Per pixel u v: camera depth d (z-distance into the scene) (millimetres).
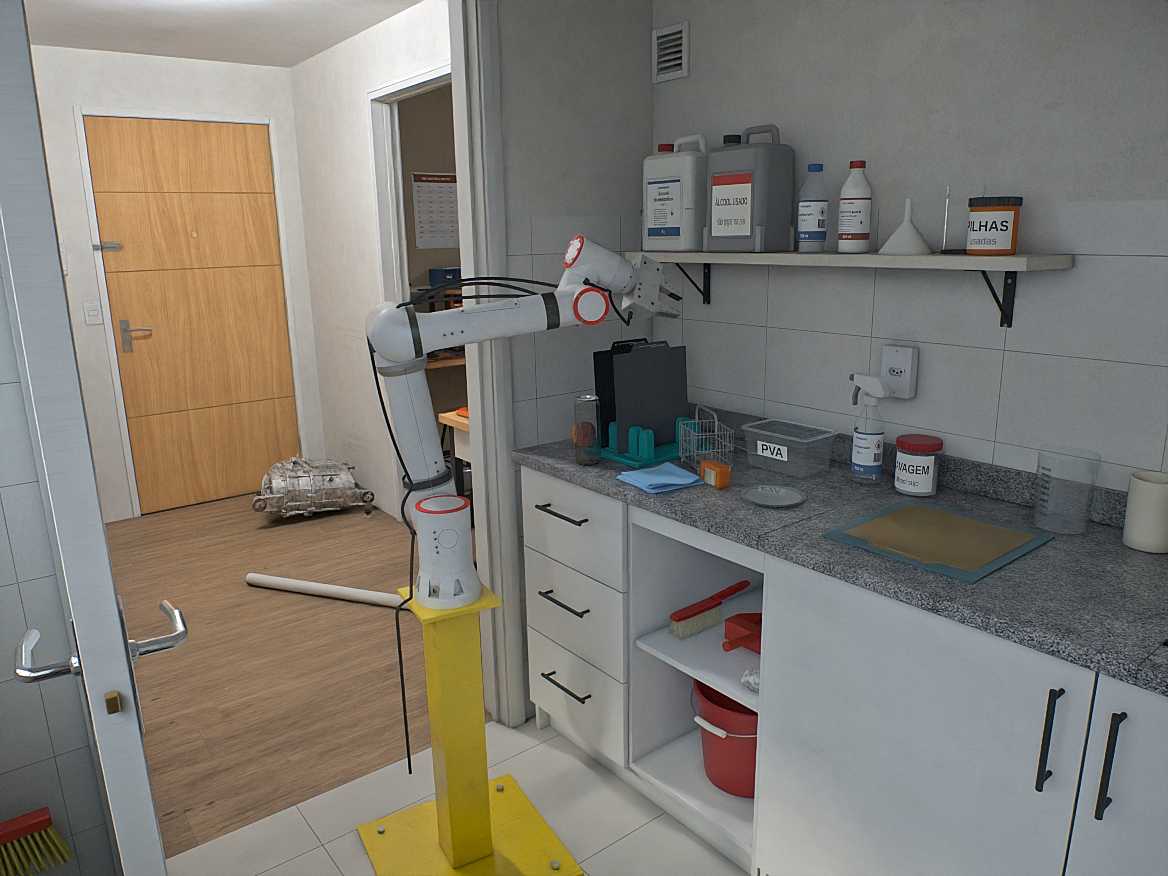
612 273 1828
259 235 4592
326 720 2528
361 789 2205
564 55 2181
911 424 1914
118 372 4262
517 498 2347
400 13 3470
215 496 4696
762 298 2200
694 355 2435
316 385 4954
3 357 1528
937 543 1504
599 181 2328
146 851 868
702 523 1690
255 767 2302
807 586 1537
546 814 2099
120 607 849
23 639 889
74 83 3918
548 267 2272
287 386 4845
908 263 1632
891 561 1440
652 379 2156
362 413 4494
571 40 2187
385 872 1892
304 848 1988
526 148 2160
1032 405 1688
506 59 2077
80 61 3917
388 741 2418
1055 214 1592
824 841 1605
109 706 810
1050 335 1637
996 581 1347
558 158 2228
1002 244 1559
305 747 2393
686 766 2094
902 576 1376
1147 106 1438
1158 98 1423
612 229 2389
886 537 1539
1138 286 1499
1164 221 1448
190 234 4368
